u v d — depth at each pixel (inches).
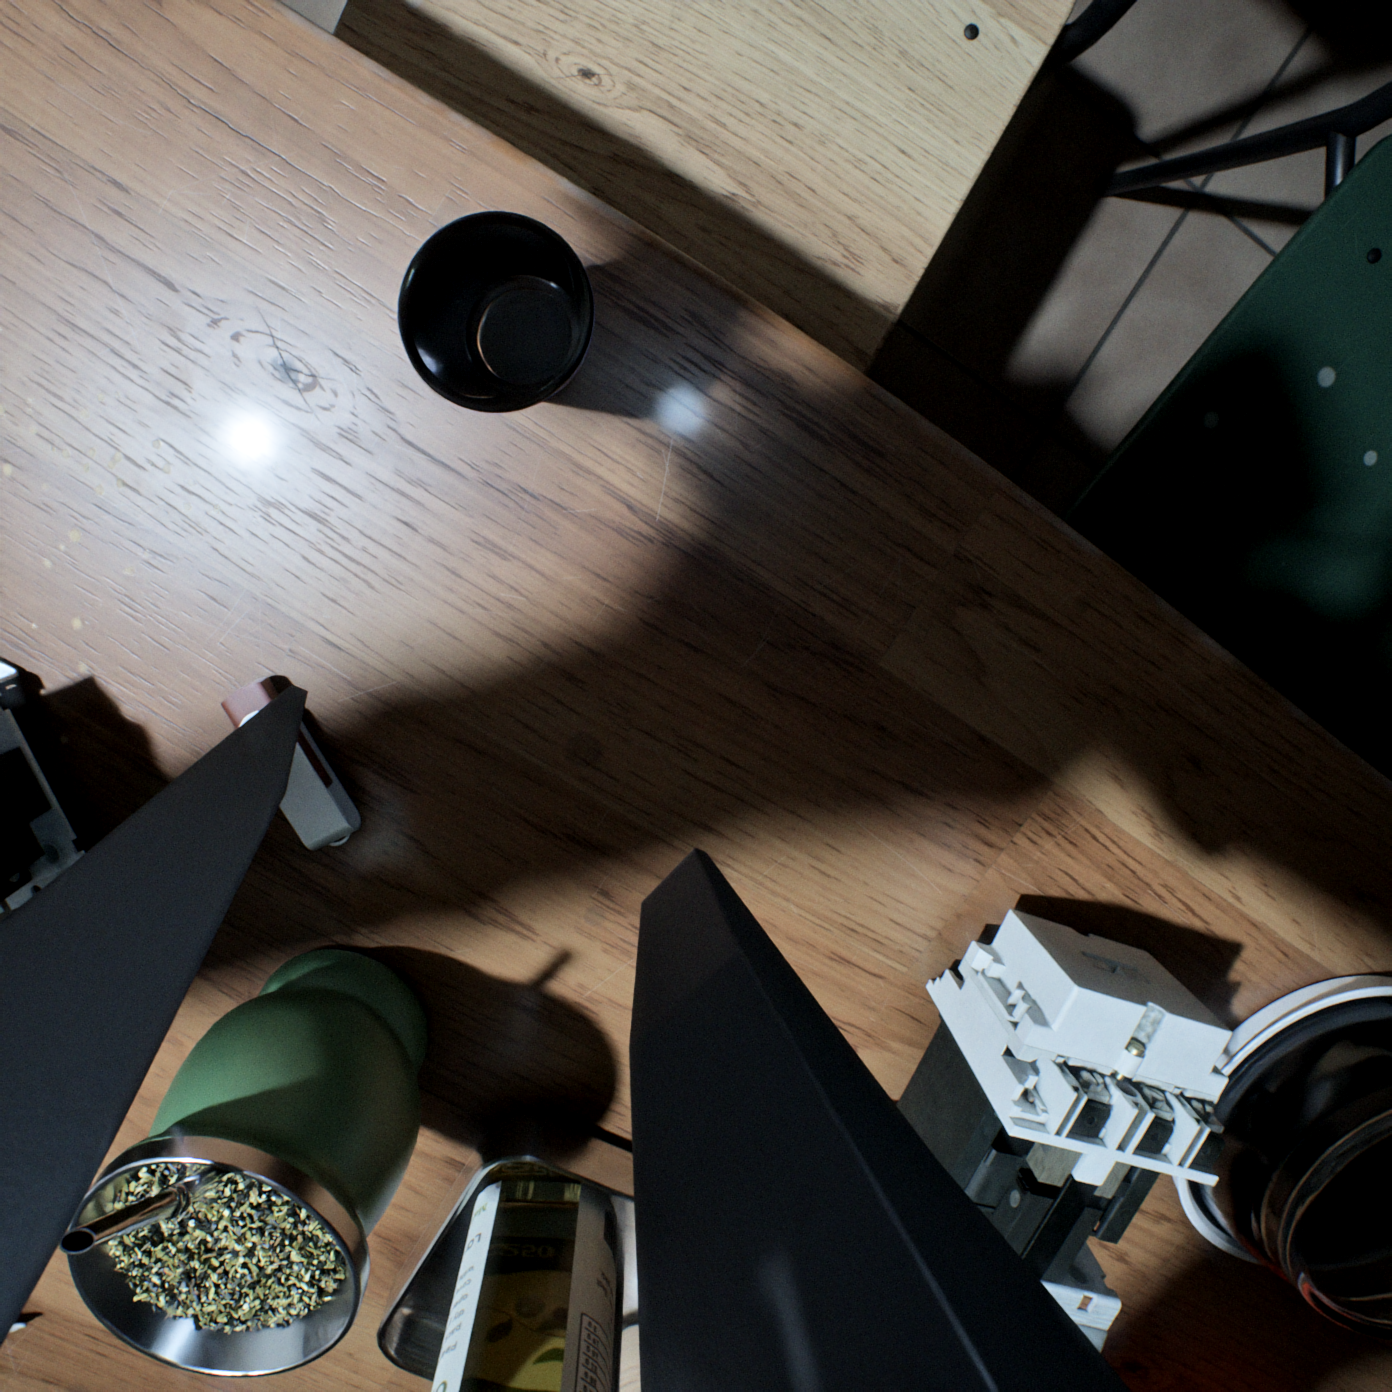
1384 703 23.68
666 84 19.50
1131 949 11.59
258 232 9.76
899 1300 2.16
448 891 11.98
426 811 11.67
